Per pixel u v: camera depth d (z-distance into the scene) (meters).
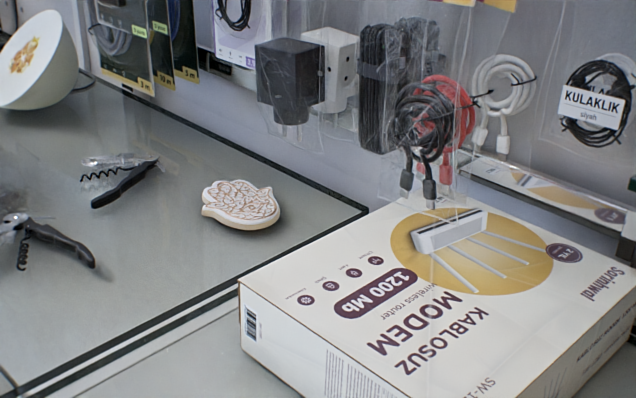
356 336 0.468
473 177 0.663
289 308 0.491
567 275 0.541
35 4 1.222
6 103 0.898
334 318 0.484
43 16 0.949
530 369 0.447
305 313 0.487
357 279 0.525
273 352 0.515
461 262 0.551
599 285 0.531
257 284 0.514
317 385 0.488
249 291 0.512
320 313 0.488
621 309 0.528
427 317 0.489
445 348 0.461
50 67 0.885
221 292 0.625
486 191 0.685
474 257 0.558
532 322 0.489
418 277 0.530
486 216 0.616
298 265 0.538
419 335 0.472
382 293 0.511
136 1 0.716
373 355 0.452
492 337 0.473
